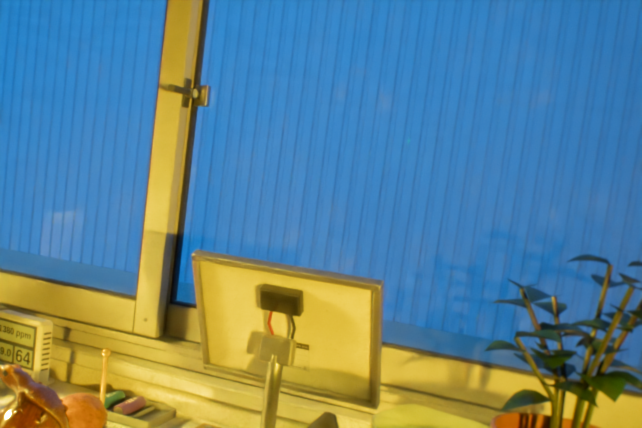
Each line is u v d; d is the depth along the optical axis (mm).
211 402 1133
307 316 888
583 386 741
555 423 762
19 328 1164
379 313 835
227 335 959
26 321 1160
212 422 1109
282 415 1072
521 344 749
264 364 954
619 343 733
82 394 942
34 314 1305
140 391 1186
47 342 1163
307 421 1057
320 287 861
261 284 896
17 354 1169
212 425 1053
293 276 863
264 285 887
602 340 758
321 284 858
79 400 926
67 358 1228
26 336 1158
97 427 921
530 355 808
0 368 834
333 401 1083
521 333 732
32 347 1153
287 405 1068
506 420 826
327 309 871
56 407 807
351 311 857
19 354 1167
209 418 1137
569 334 797
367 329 859
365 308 847
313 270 858
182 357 1184
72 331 1272
